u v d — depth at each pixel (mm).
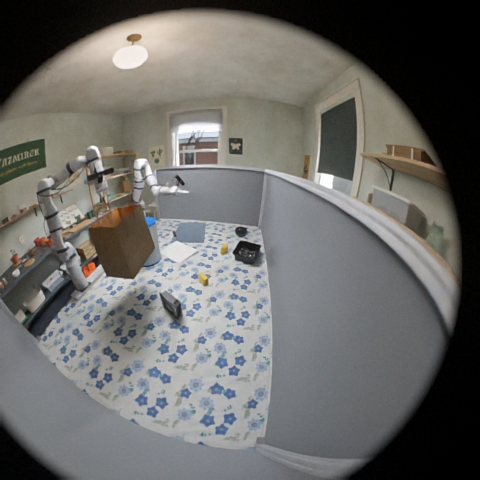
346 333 196
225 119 1922
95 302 833
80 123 1312
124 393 442
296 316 462
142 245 726
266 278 1025
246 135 2042
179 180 1130
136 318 767
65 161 1437
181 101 1809
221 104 1754
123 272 646
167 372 546
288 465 92
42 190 445
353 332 177
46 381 190
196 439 315
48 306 1555
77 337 617
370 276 162
